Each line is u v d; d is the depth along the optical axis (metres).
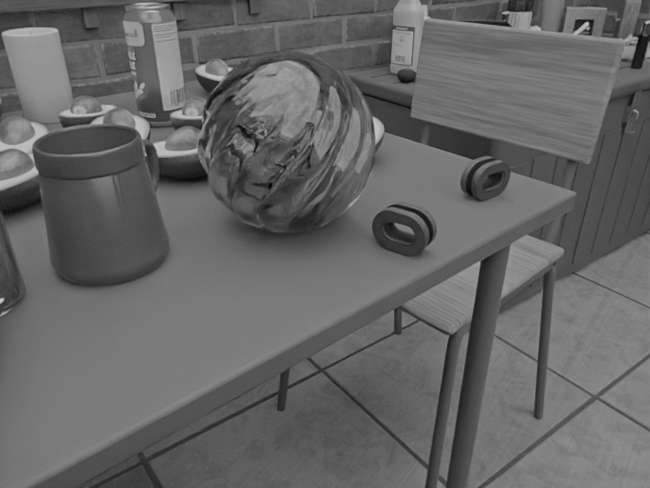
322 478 1.115
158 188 0.575
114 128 0.430
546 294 1.052
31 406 0.309
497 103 1.042
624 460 1.150
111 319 0.378
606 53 0.888
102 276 0.405
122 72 1.245
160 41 0.702
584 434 1.209
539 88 0.978
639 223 1.899
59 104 0.772
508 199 0.545
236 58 1.397
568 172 0.986
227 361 0.340
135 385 0.323
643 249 1.911
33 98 0.755
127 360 0.342
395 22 1.493
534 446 1.183
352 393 1.319
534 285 1.620
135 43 0.701
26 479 0.268
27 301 0.398
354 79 1.547
